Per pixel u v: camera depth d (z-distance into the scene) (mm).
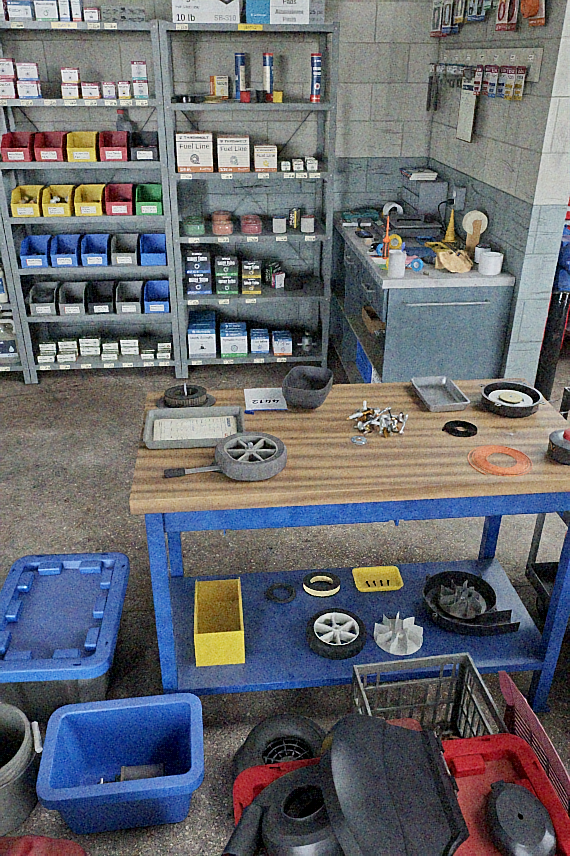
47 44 3794
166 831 1797
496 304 3151
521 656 2065
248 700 2163
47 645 2024
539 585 2403
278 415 2007
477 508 1771
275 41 3897
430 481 1701
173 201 3809
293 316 4659
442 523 2988
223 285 4154
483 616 2140
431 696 2181
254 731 1886
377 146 4210
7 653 1962
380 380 3347
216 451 1729
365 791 1323
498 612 2145
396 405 2069
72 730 1885
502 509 1781
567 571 1885
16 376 4317
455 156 3800
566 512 2192
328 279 4101
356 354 4226
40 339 4545
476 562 2447
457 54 3653
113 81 3909
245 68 3944
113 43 3823
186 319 4580
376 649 2085
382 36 3938
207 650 1997
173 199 3804
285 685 1982
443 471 1742
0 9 3349
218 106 3615
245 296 4137
